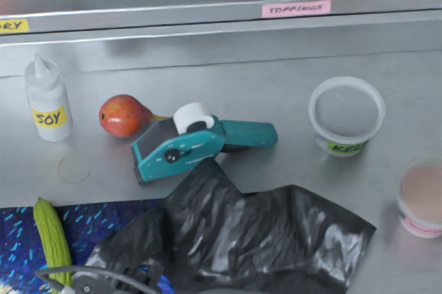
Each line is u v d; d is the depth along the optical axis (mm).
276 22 1568
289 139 1566
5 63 1574
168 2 1068
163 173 1491
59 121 1503
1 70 1589
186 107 1409
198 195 1454
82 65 1599
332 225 1441
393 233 1489
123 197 1506
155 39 1556
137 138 1558
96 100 1591
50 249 1419
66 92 1484
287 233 1440
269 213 1416
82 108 1583
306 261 1457
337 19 1575
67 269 949
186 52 1596
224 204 1417
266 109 1593
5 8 1057
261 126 1524
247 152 1552
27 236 1467
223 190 1420
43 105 1454
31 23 1066
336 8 1096
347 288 1439
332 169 1541
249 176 1530
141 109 1531
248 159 1545
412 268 1462
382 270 1459
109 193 1509
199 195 1452
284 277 1439
